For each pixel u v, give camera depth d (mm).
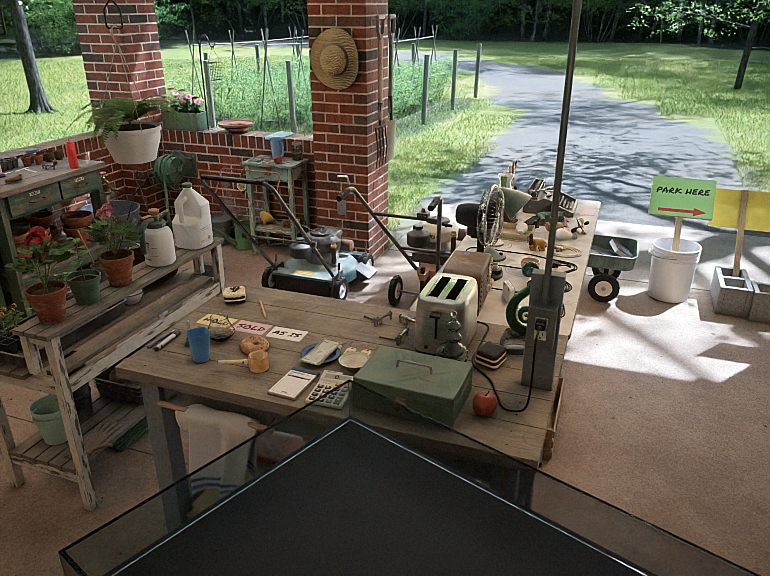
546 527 1208
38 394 3303
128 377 2001
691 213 4346
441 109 14096
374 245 4922
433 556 1145
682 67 23242
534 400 1832
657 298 4331
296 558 1142
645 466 2785
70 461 2529
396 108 12547
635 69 22860
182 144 5306
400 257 5065
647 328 3959
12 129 11676
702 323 4020
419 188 7135
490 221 2707
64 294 2275
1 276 3943
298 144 4811
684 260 4148
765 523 2480
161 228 2752
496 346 2006
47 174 3999
